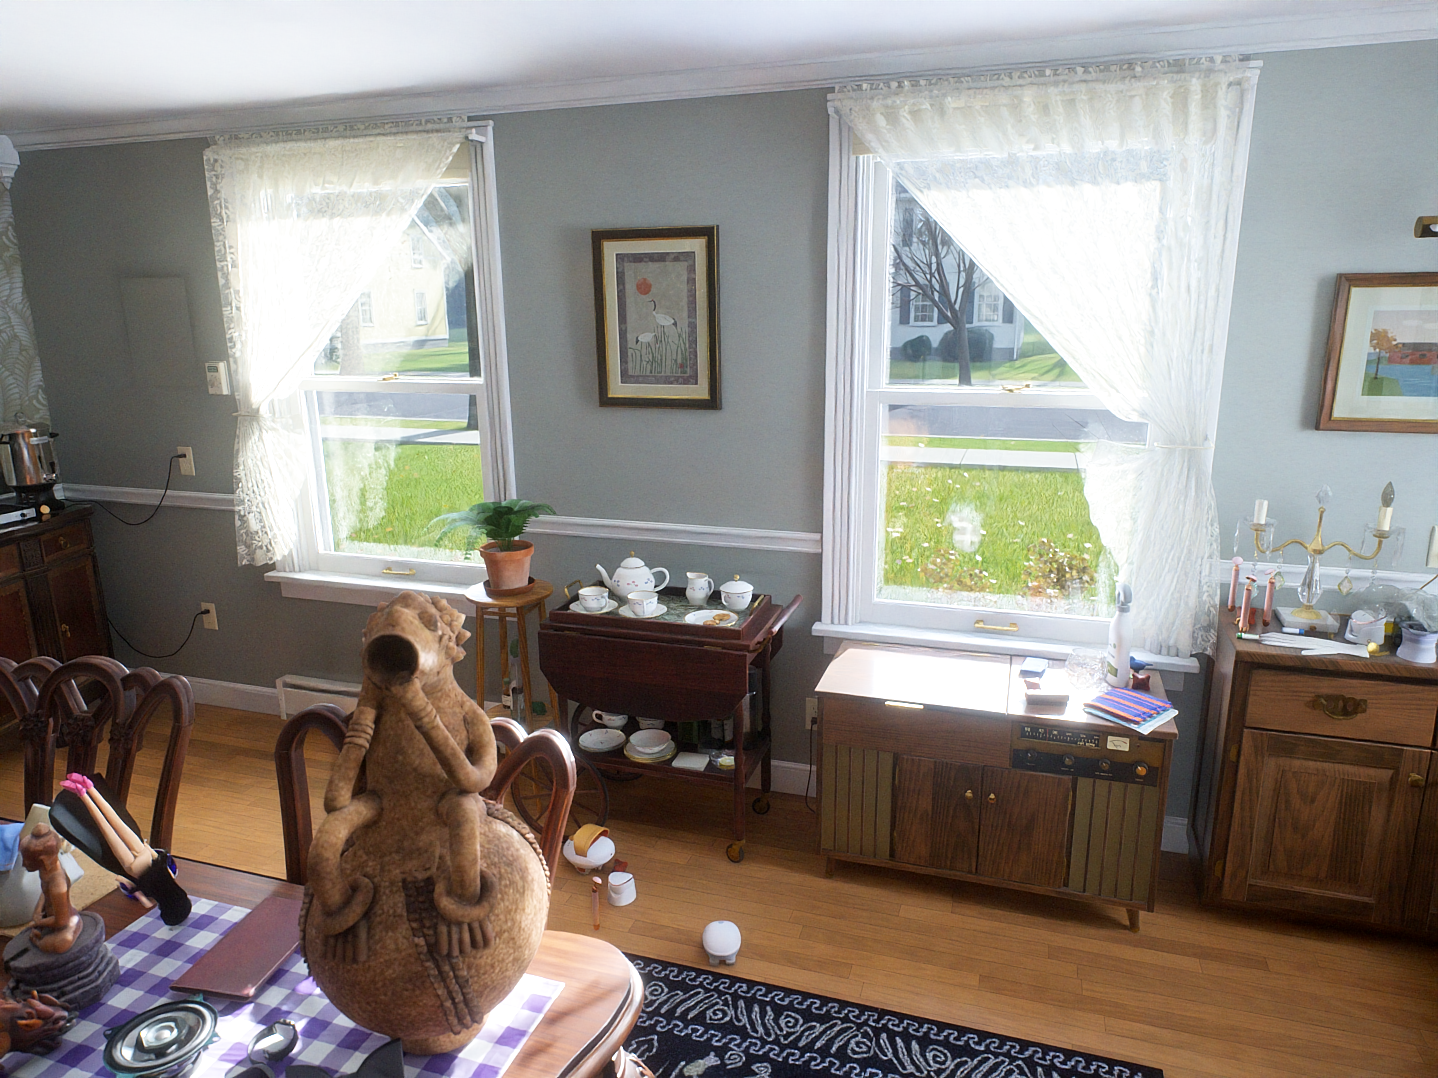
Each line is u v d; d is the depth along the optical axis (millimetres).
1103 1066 2075
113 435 3846
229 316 3526
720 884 2744
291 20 2227
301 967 1276
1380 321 2398
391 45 2450
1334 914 2424
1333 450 2509
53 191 3647
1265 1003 2261
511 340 3186
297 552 3690
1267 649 2326
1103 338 2509
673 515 3152
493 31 2334
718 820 3082
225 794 3278
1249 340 2510
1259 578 2630
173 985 1226
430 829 1061
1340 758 2332
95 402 3834
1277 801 2406
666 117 2850
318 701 3734
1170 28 2343
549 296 3106
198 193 3440
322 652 3770
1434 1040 2144
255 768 3460
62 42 2392
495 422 3260
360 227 3128
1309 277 2435
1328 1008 2243
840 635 2997
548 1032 1159
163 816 1662
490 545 3075
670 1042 2154
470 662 3555
